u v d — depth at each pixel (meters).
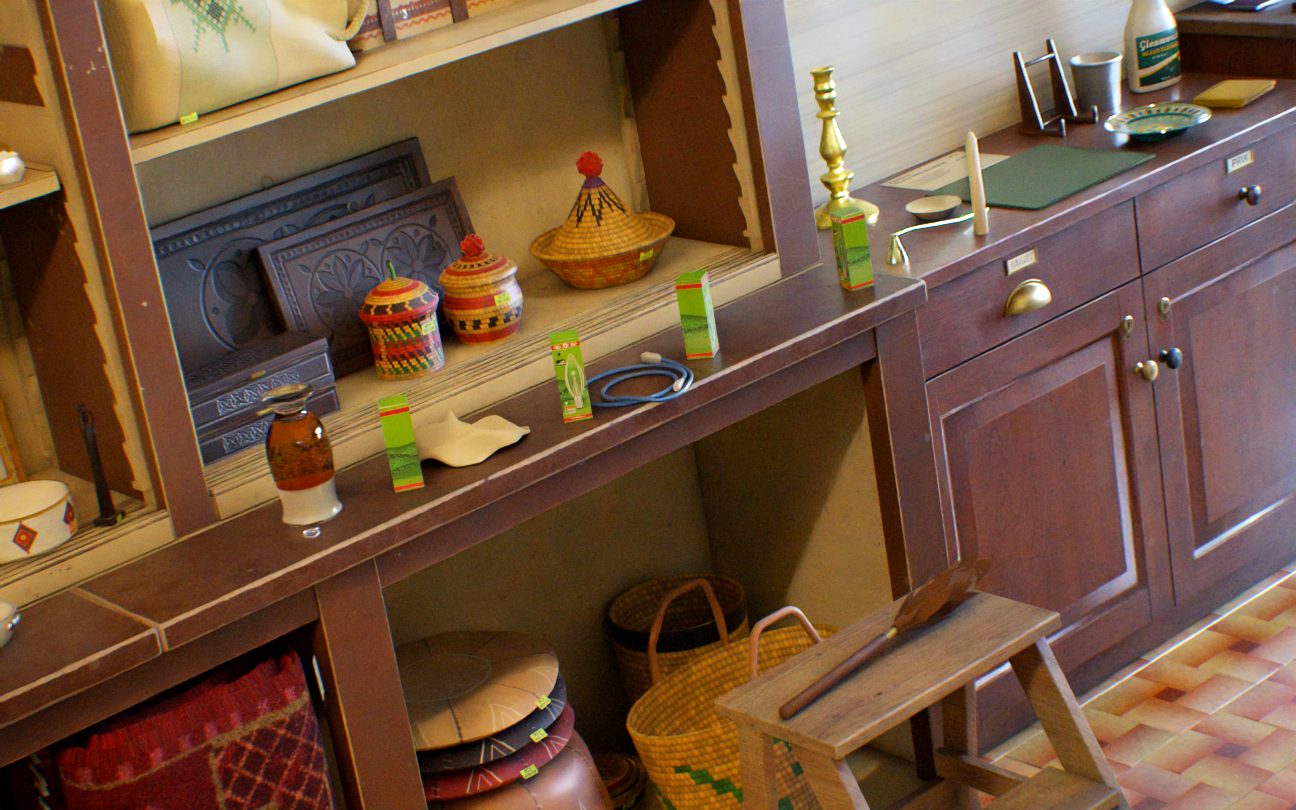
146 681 2.885
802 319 3.505
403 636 3.730
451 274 3.483
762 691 3.389
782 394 3.478
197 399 3.181
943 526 3.729
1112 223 4.001
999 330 3.863
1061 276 3.939
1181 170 4.070
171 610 2.884
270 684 2.957
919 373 3.646
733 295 3.640
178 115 3.089
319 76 3.232
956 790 3.714
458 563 3.777
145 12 3.010
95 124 2.944
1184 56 4.685
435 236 3.584
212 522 3.127
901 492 3.658
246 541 3.052
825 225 4.021
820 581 3.914
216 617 2.894
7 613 2.887
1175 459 4.197
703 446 4.032
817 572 3.913
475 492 3.112
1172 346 4.147
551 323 3.544
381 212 3.534
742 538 4.033
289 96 3.159
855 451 3.746
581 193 3.666
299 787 2.999
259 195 3.438
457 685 3.474
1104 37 4.580
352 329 3.485
